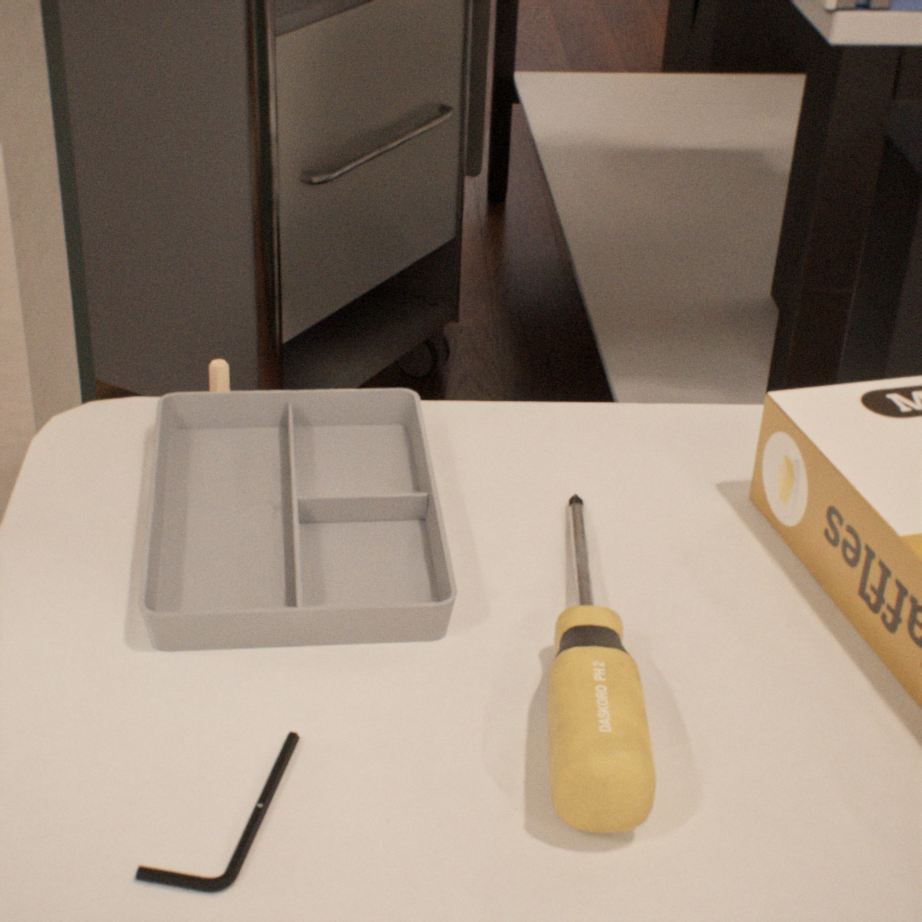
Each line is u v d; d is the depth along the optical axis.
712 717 0.538
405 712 0.534
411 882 0.469
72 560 0.603
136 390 2.050
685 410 0.721
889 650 0.561
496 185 2.879
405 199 2.050
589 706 0.492
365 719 0.531
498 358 2.369
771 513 0.639
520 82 2.759
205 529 0.621
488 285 2.590
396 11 1.902
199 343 1.954
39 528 0.621
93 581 0.592
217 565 0.600
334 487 0.651
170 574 0.594
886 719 0.541
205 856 0.475
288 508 0.636
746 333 1.949
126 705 0.533
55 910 0.456
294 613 0.552
